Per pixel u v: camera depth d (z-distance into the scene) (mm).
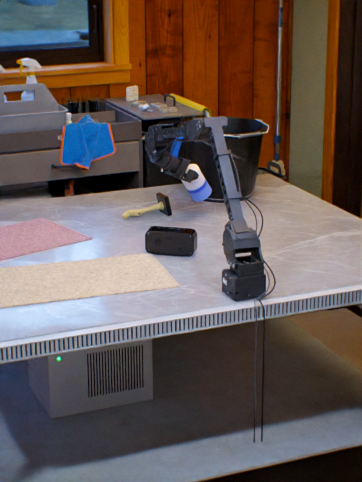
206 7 4802
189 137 3217
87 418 3516
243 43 4926
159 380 3786
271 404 3603
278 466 3663
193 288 3092
